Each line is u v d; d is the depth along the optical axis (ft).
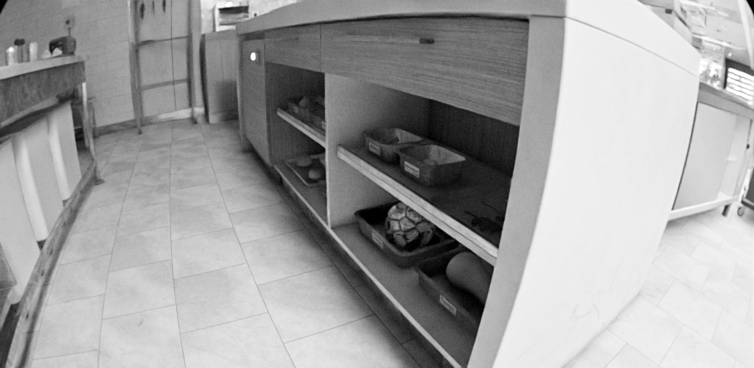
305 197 5.058
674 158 2.608
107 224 4.940
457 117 3.971
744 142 4.835
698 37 20.951
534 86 1.363
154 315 3.294
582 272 2.052
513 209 1.609
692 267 4.081
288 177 5.712
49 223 3.922
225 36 10.059
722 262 4.086
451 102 1.983
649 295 3.650
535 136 1.419
